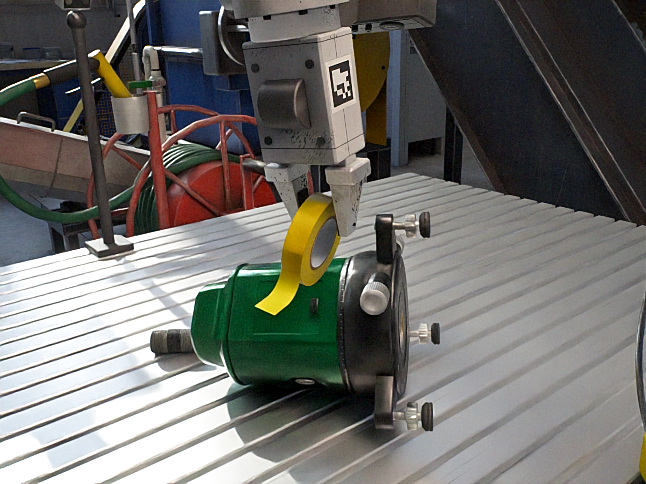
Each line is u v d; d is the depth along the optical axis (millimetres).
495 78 1477
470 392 625
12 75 4225
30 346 738
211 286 635
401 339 595
